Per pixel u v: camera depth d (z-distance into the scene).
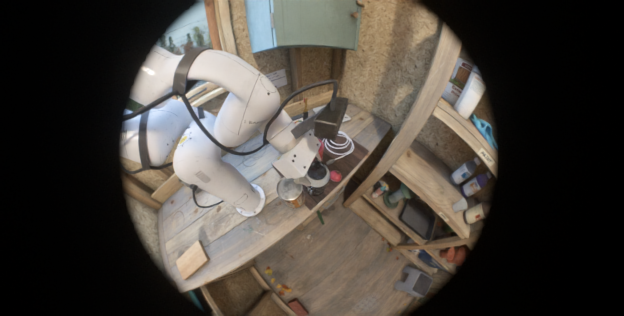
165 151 0.102
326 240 0.914
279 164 0.244
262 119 0.146
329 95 0.805
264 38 0.225
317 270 0.722
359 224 0.993
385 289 0.482
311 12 0.184
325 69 0.710
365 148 0.525
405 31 0.251
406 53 0.334
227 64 0.081
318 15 0.200
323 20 0.221
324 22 0.229
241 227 0.304
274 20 0.161
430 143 0.484
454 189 0.313
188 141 0.127
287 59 0.499
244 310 0.224
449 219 0.242
